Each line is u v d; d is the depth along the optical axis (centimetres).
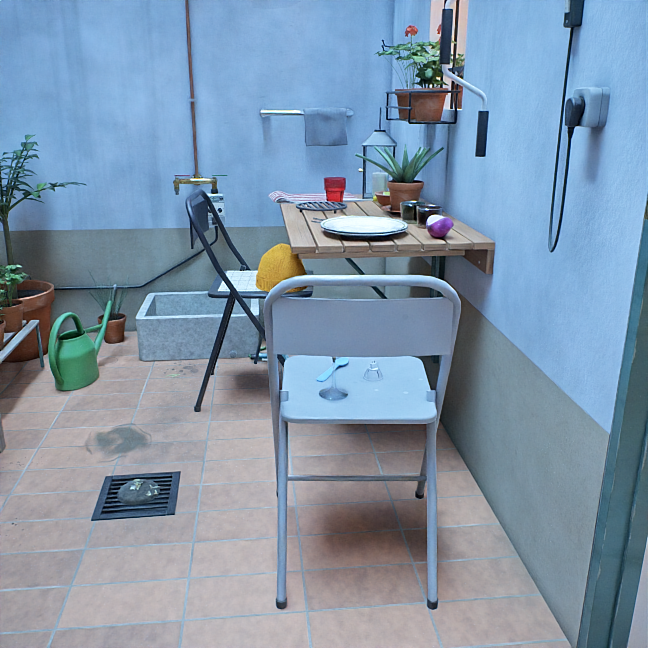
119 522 185.4
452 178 219.8
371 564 168.8
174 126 307.7
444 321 134.1
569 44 133.1
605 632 136.7
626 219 117.3
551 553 152.2
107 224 318.7
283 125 312.4
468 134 202.0
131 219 319.1
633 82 113.8
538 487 158.2
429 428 153.6
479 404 199.3
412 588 160.6
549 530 152.8
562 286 142.8
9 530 181.9
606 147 123.2
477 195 195.6
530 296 159.7
